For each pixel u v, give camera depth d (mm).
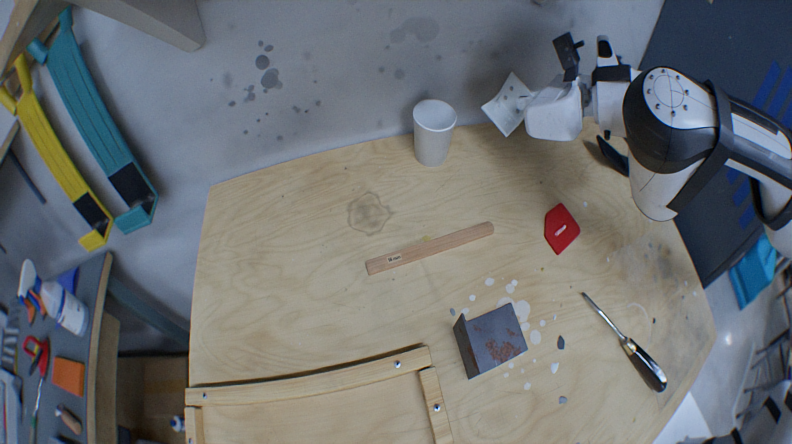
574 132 295
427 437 262
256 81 336
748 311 1004
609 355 293
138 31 192
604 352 296
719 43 189
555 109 290
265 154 436
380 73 392
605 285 346
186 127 335
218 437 241
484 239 385
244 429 252
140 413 732
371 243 380
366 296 343
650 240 387
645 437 223
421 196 421
